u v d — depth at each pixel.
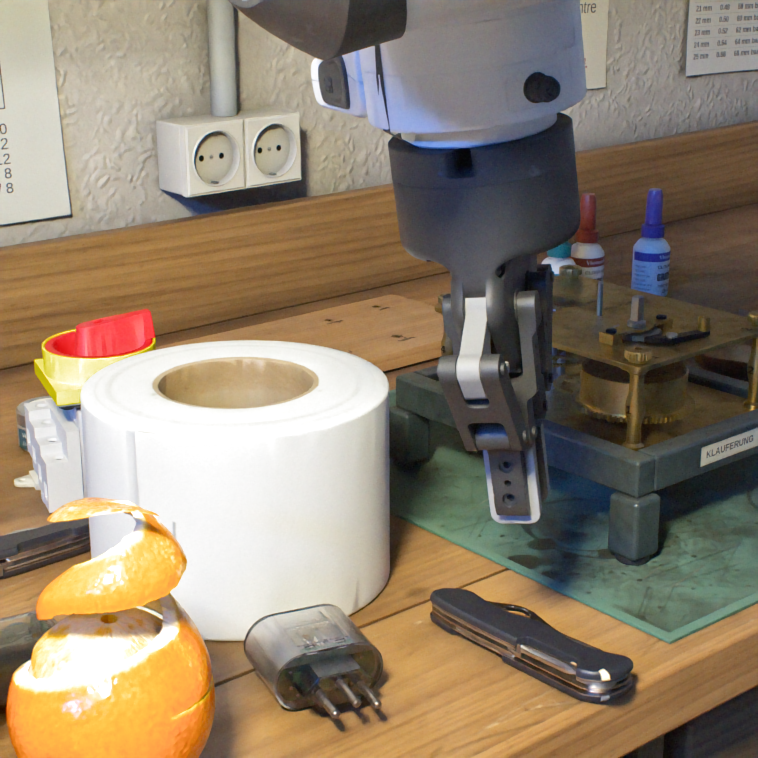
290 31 0.464
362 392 0.747
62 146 1.133
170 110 1.191
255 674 0.695
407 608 0.759
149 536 0.566
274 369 0.796
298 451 0.701
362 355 1.104
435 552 0.819
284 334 1.155
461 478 0.915
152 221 1.205
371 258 1.331
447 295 0.633
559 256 1.227
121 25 1.146
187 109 1.201
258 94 1.242
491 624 0.706
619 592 0.770
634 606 0.755
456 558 0.812
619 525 0.795
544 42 0.569
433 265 1.382
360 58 0.601
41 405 0.906
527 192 0.590
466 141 0.587
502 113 0.571
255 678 0.692
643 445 0.811
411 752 0.634
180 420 0.709
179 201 1.217
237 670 0.699
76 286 1.145
